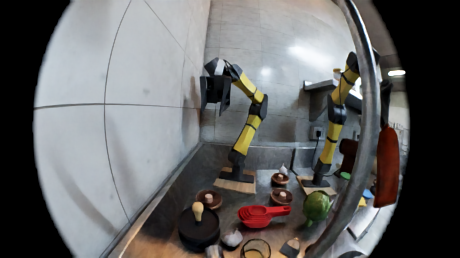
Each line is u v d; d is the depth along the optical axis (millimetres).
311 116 684
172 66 301
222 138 741
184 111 445
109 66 97
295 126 705
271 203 406
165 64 260
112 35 82
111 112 117
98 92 88
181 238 231
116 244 73
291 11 585
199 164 646
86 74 61
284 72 667
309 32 599
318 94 594
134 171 171
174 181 301
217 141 745
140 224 133
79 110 59
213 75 380
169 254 175
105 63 88
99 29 55
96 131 90
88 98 72
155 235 165
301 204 363
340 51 579
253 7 611
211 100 426
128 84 147
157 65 225
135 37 132
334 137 353
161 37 212
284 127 711
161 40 216
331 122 364
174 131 363
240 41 659
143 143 204
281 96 688
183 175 379
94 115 85
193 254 193
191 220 266
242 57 673
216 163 732
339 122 341
